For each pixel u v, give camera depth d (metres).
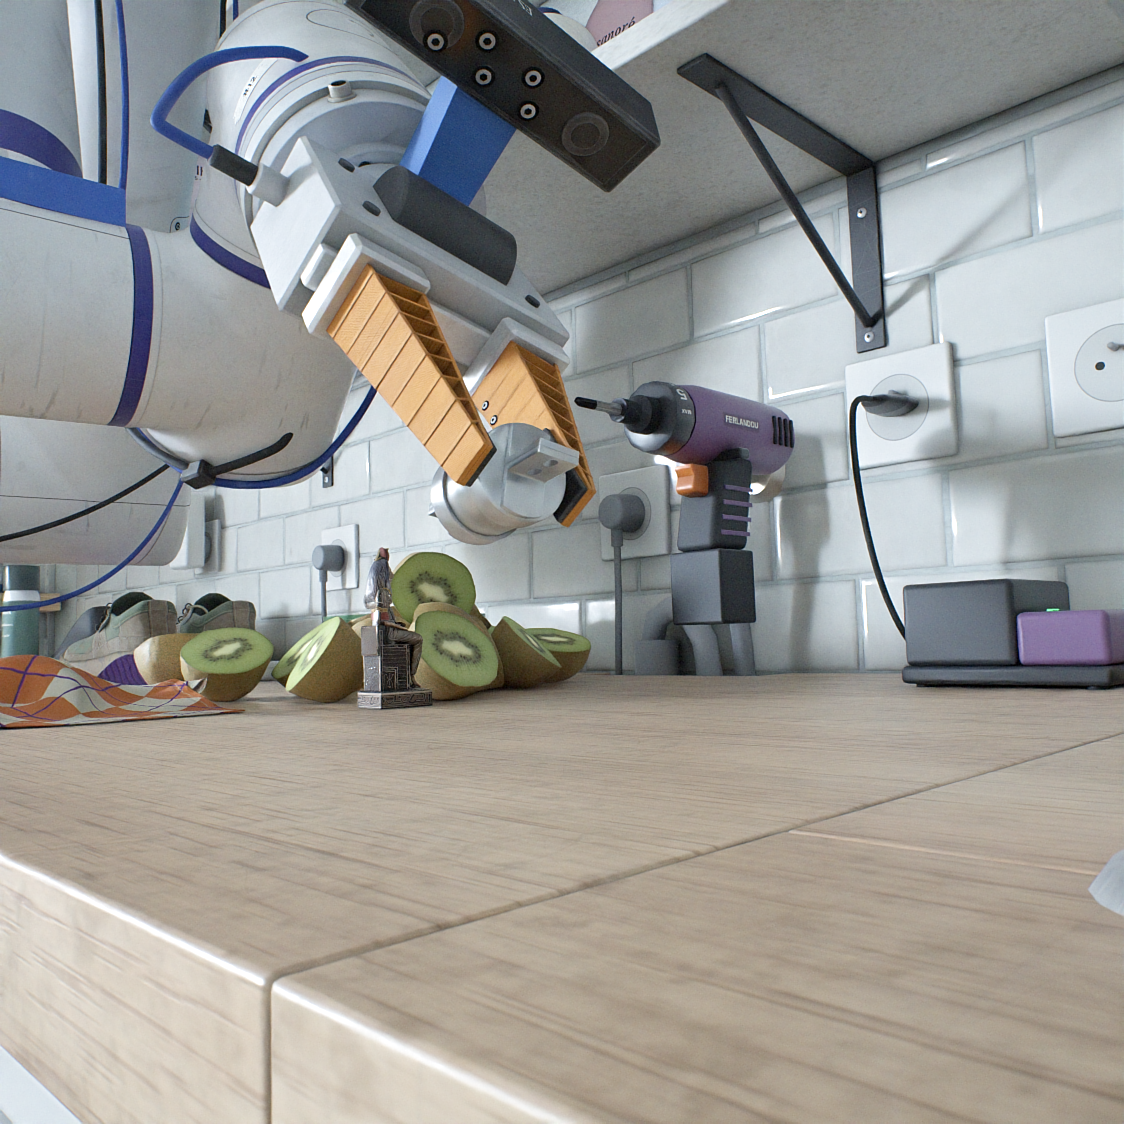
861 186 0.766
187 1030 0.112
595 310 0.976
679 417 0.600
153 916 0.123
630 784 0.221
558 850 0.155
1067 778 0.210
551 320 0.358
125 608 1.299
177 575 1.670
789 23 0.585
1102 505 0.636
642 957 0.102
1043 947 0.101
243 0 1.031
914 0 0.567
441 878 0.139
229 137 0.419
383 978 0.098
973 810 0.177
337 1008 0.091
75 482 0.891
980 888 0.124
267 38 0.431
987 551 0.688
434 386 0.269
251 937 0.113
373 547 1.243
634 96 0.373
